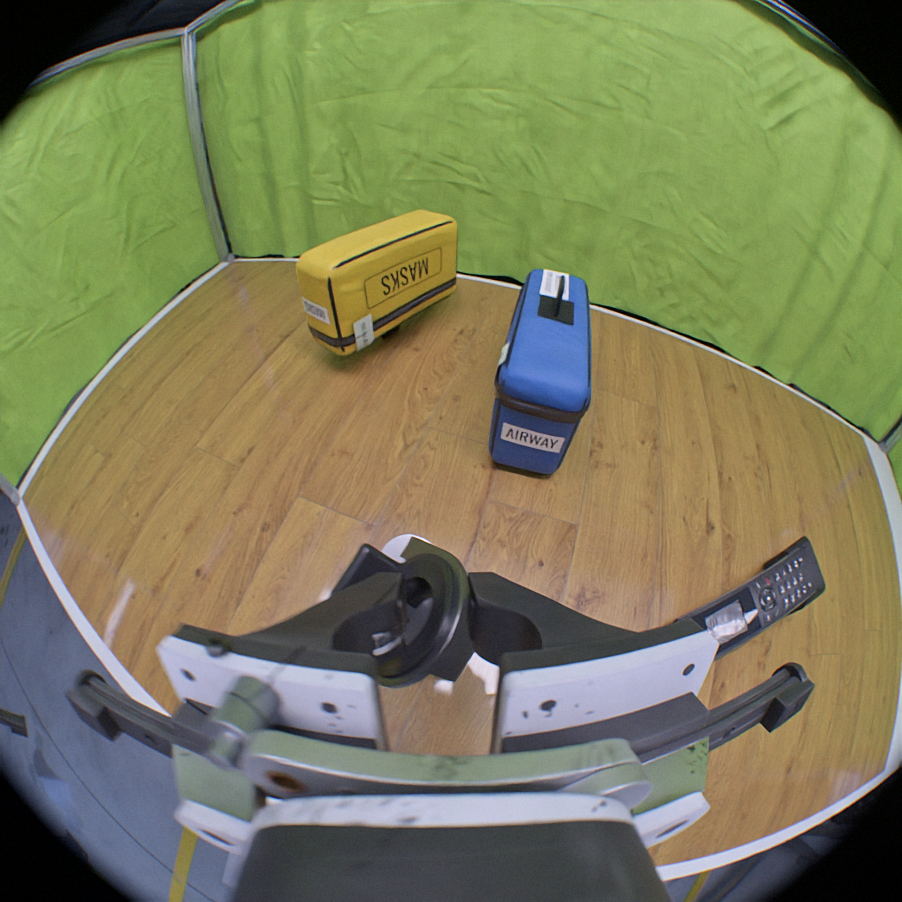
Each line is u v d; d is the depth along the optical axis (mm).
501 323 488
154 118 294
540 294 316
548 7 180
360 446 358
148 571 259
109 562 256
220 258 667
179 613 241
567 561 290
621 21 165
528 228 491
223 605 253
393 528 307
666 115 265
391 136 415
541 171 406
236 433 365
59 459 329
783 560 224
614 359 452
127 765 480
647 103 261
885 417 358
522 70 285
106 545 266
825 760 101
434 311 503
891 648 145
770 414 410
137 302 500
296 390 405
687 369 453
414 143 423
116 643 206
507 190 454
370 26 245
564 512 318
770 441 377
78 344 388
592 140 349
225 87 329
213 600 254
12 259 169
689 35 136
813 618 223
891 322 239
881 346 283
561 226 472
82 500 295
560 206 444
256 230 625
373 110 380
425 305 435
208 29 189
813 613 227
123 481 318
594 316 515
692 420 392
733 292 423
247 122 412
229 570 273
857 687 142
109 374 444
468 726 210
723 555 285
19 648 535
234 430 368
